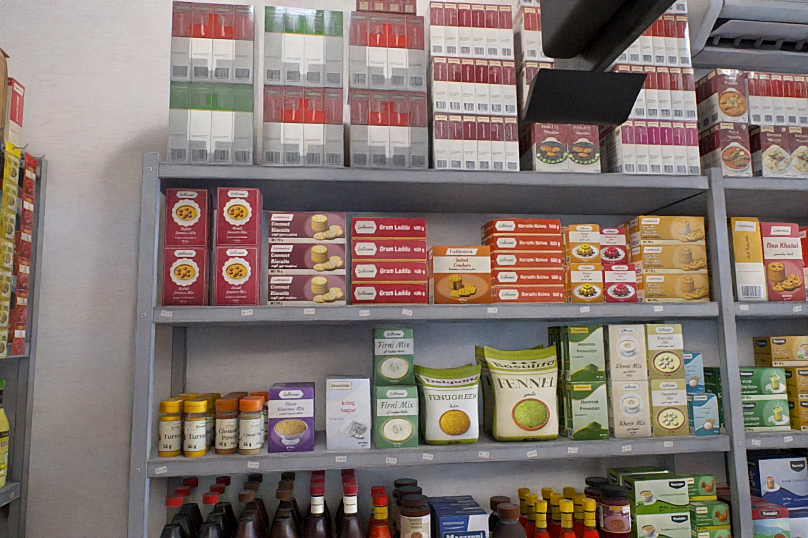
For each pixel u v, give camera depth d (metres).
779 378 1.399
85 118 1.534
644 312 1.342
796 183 1.439
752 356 1.709
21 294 1.331
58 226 1.491
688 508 1.320
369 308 1.256
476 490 1.552
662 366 1.356
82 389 1.451
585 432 1.302
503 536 1.266
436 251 1.310
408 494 1.292
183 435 1.256
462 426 1.272
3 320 1.255
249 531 1.195
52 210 1.494
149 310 1.191
